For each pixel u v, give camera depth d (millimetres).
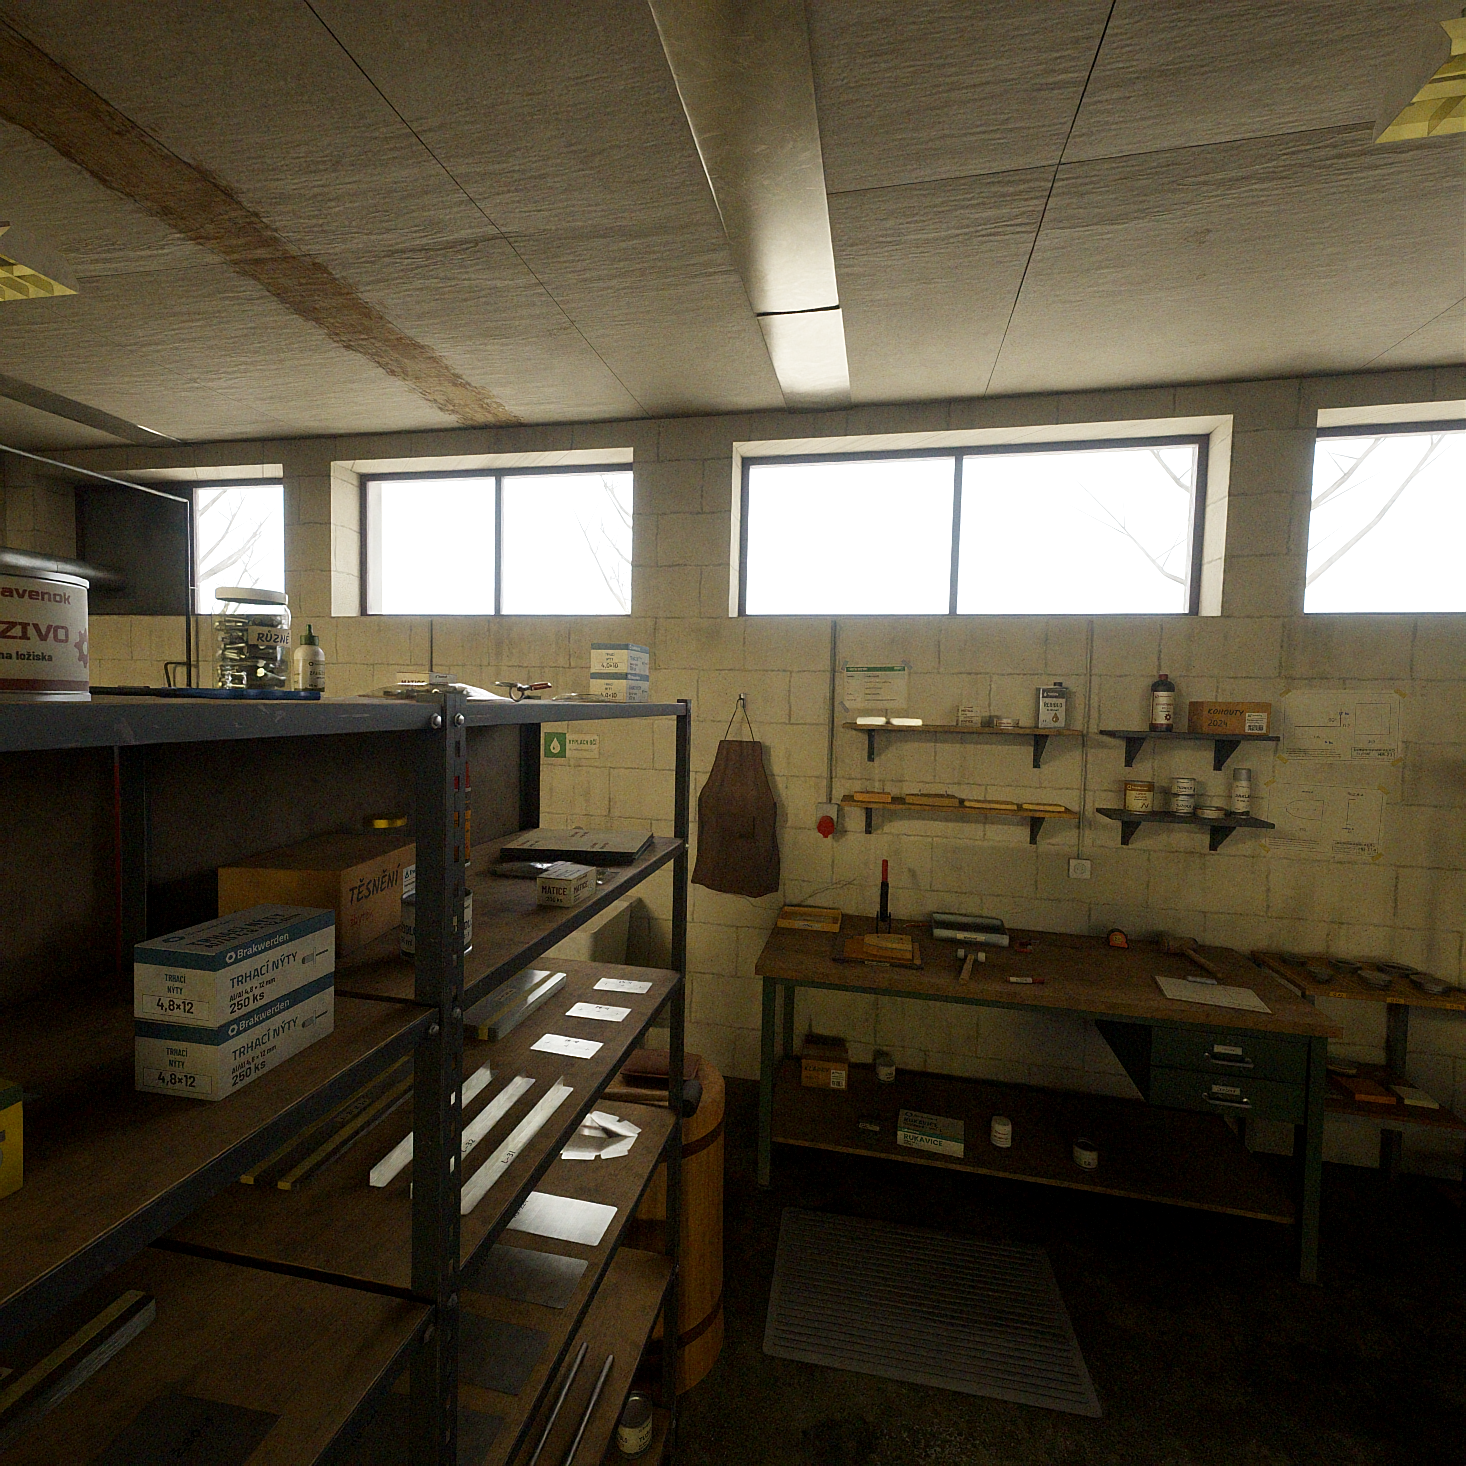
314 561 3910
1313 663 2955
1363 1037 2973
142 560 4435
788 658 3398
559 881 1127
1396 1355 2128
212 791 956
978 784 3243
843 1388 1963
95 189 1986
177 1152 517
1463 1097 2912
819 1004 3433
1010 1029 3257
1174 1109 3130
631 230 2089
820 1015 3434
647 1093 1974
